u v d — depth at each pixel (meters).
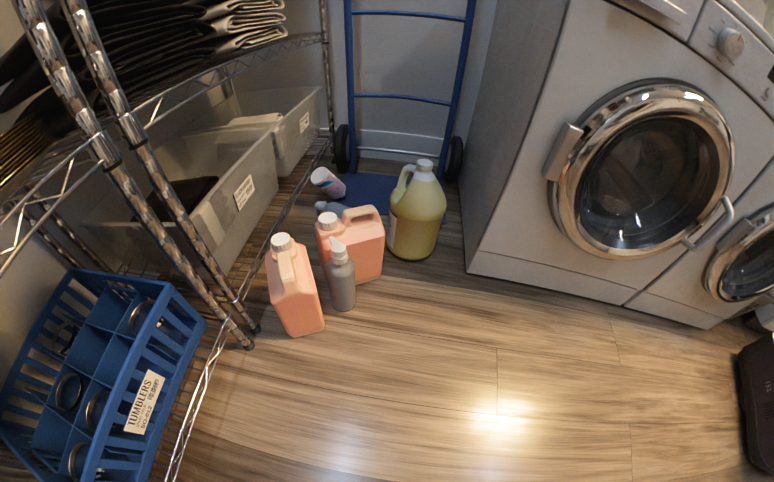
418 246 0.733
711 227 0.336
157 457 0.524
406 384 0.616
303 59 0.782
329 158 1.146
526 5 0.284
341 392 0.612
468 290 0.746
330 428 0.570
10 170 0.127
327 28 0.619
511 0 0.339
